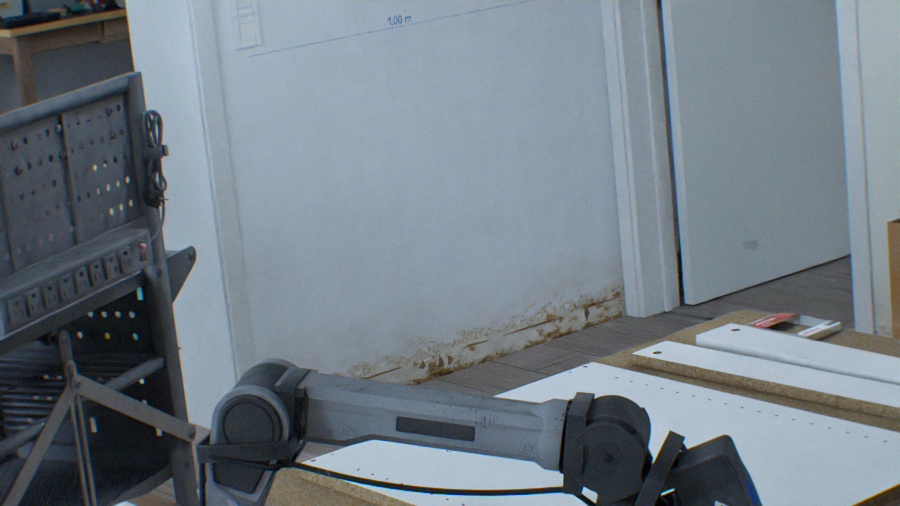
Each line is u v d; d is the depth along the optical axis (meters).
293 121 5.458
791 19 6.409
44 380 3.617
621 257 6.277
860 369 2.971
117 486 3.685
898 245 4.776
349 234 5.620
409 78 5.683
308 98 5.479
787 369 3.008
